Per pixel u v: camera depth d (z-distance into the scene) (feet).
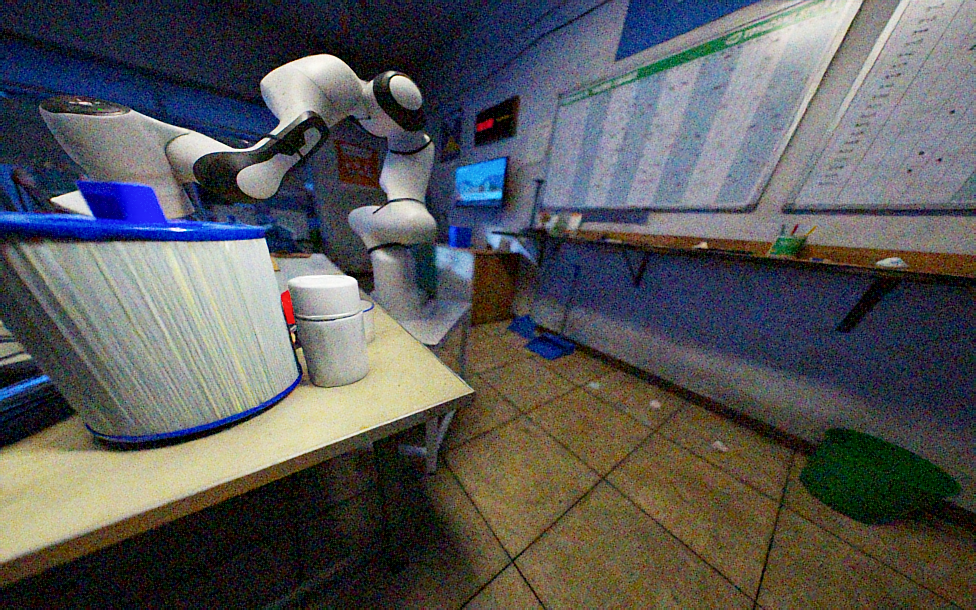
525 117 6.067
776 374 3.613
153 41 6.578
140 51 6.534
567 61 5.041
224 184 1.332
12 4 5.491
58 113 1.020
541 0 5.210
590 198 5.160
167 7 6.496
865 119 2.686
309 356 1.008
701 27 3.524
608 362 5.583
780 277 3.405
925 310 2.662
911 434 2.868
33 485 0.628
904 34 2.446
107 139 1.106
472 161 7.905
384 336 1.581
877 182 2.702
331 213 10.240
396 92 1.709
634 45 4.132
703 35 3.524
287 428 0.854
